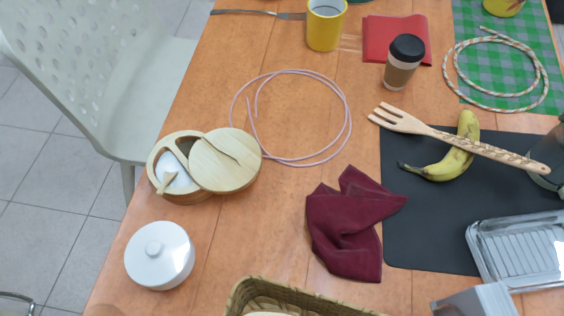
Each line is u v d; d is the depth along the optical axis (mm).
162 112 1078
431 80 747
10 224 1369
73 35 908
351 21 841
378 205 586
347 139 670
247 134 613
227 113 708
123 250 572
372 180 630
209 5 2010
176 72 1158
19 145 1549
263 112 708
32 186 1450
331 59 780
